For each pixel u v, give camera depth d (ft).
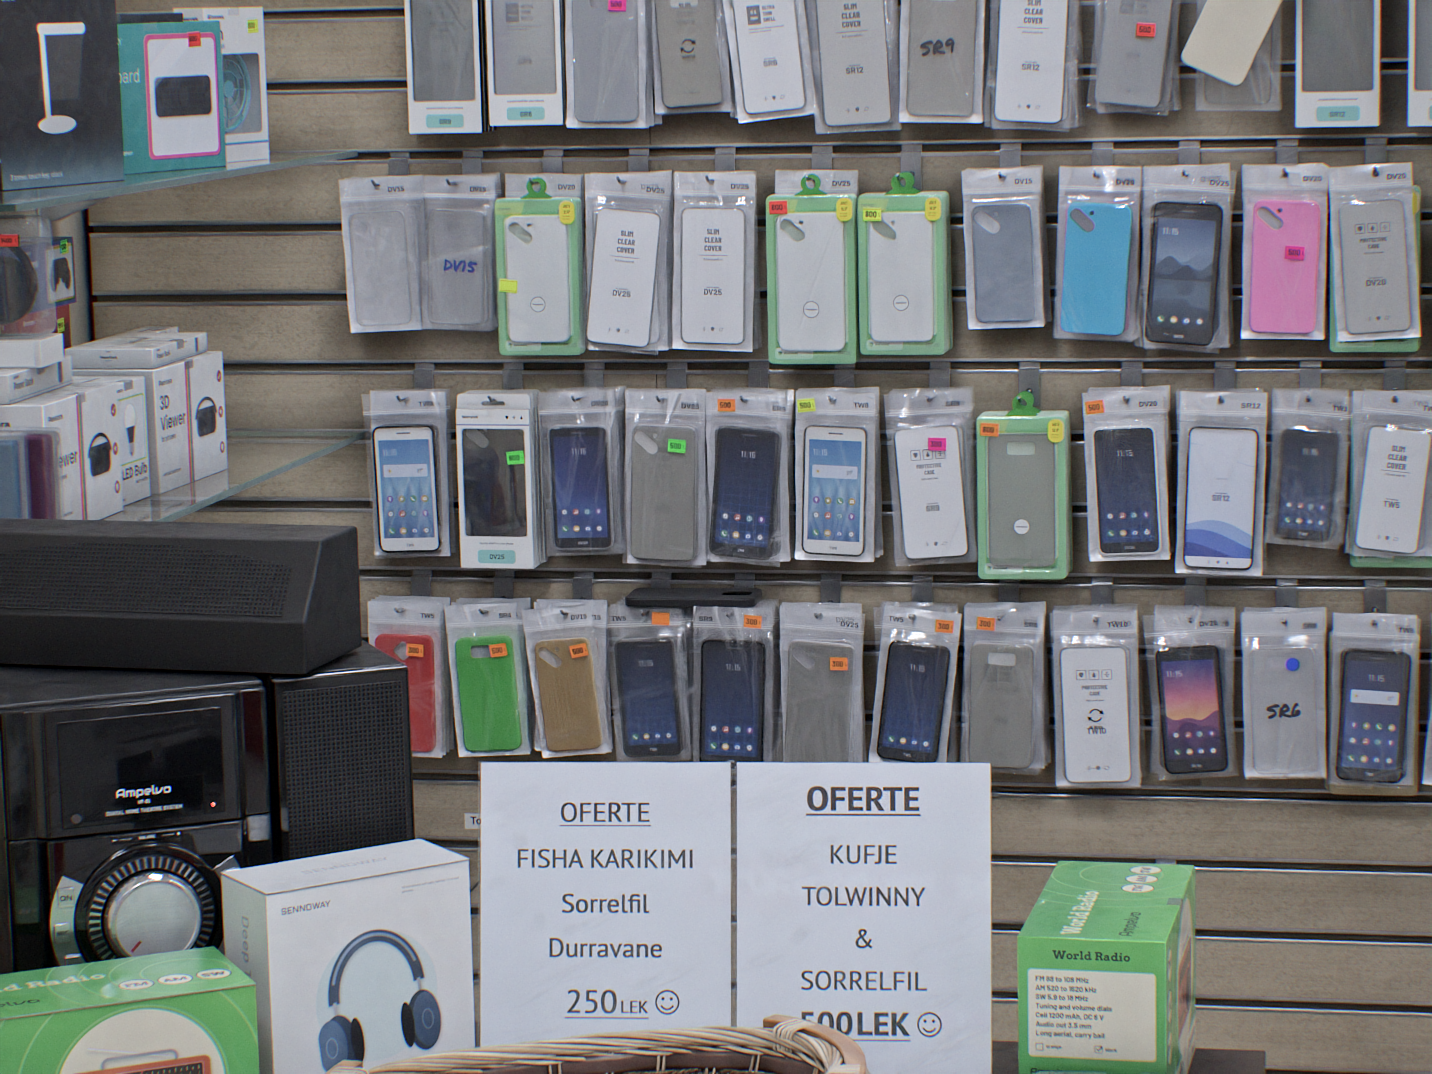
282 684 9.479
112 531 9.773
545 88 13.176
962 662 13.525
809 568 13.585
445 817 14.054
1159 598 13.331
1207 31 12.622
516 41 13.163
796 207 13.081
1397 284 12.663
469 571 13.910
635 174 13.202
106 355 12.120
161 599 9.572
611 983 9.403
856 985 9.330
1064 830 13.555
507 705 13.598
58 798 9.205
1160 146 13.094
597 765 9.437
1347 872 13.359
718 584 13.669
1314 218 12.700
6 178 11.080
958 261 13.272
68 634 9.639
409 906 9.272
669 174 13.281
